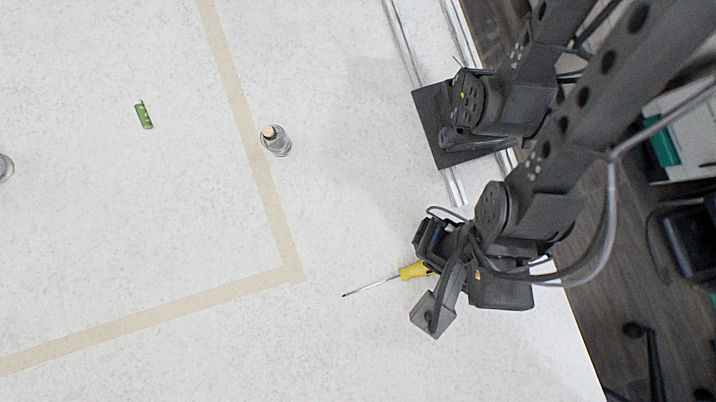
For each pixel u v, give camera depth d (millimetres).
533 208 316
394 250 585
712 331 1463
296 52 609
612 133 258
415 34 616
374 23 616
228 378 564
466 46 598
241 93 601
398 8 597
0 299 568
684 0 186
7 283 570
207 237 581
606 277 1472
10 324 566
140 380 562
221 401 561
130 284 573
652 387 1322
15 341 564
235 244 581
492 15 1554
